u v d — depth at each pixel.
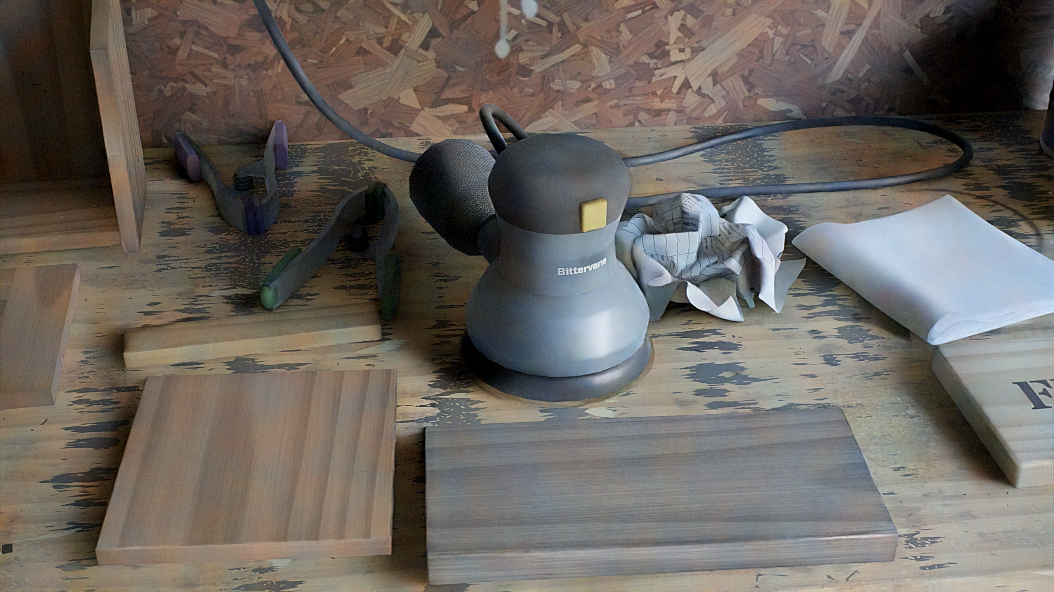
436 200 0.947
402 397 0.848
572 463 0.764
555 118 1.173
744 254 0.926
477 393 0.852
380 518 0.735
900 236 1.004
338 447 0.786
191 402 0.822
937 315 0.894
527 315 0.830
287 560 0.725
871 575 0.718
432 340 0.902
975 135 1.172
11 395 0.831
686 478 0.754
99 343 0.897
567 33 1.136
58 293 0.926
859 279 0.949
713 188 1.069
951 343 0.902
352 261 0.988
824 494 0.743
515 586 0.709
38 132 1.039
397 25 1.116
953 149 1.149
